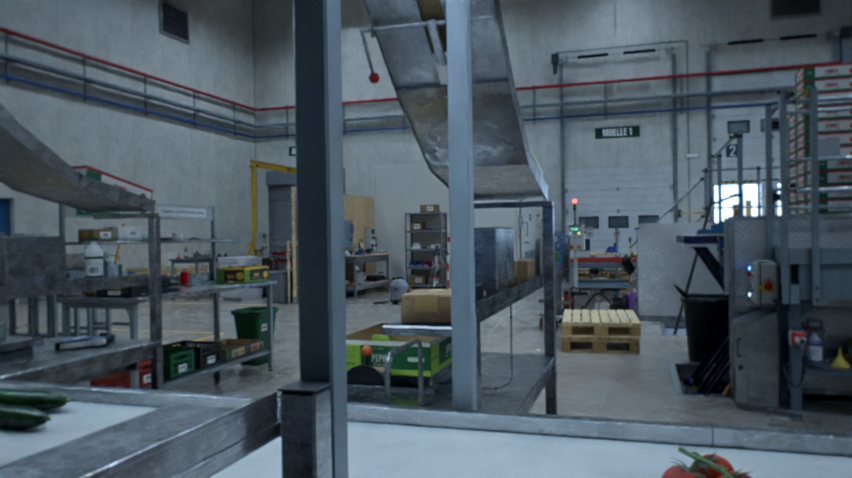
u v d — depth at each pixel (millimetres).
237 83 21462
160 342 3126
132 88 16998
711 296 6910
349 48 21364
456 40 1307
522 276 2342
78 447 611
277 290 13052
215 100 20332
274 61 22157
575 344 7691
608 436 1200
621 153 18956
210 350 5867
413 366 1926
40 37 14396
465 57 1302
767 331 4693
